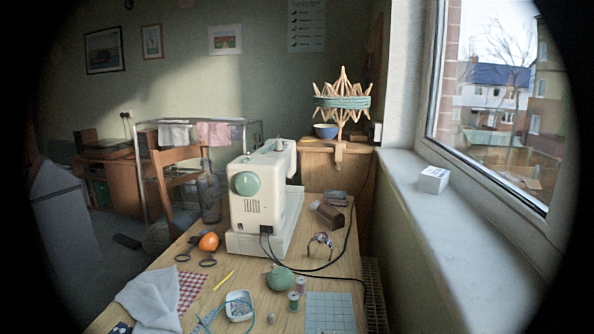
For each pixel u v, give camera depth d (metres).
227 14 1.946
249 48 1.999
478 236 0.446
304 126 2.110
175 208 2.540
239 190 0.622
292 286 0.607
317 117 2.070
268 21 1.914
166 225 1.789
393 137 1.122
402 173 0.803
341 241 0.792
